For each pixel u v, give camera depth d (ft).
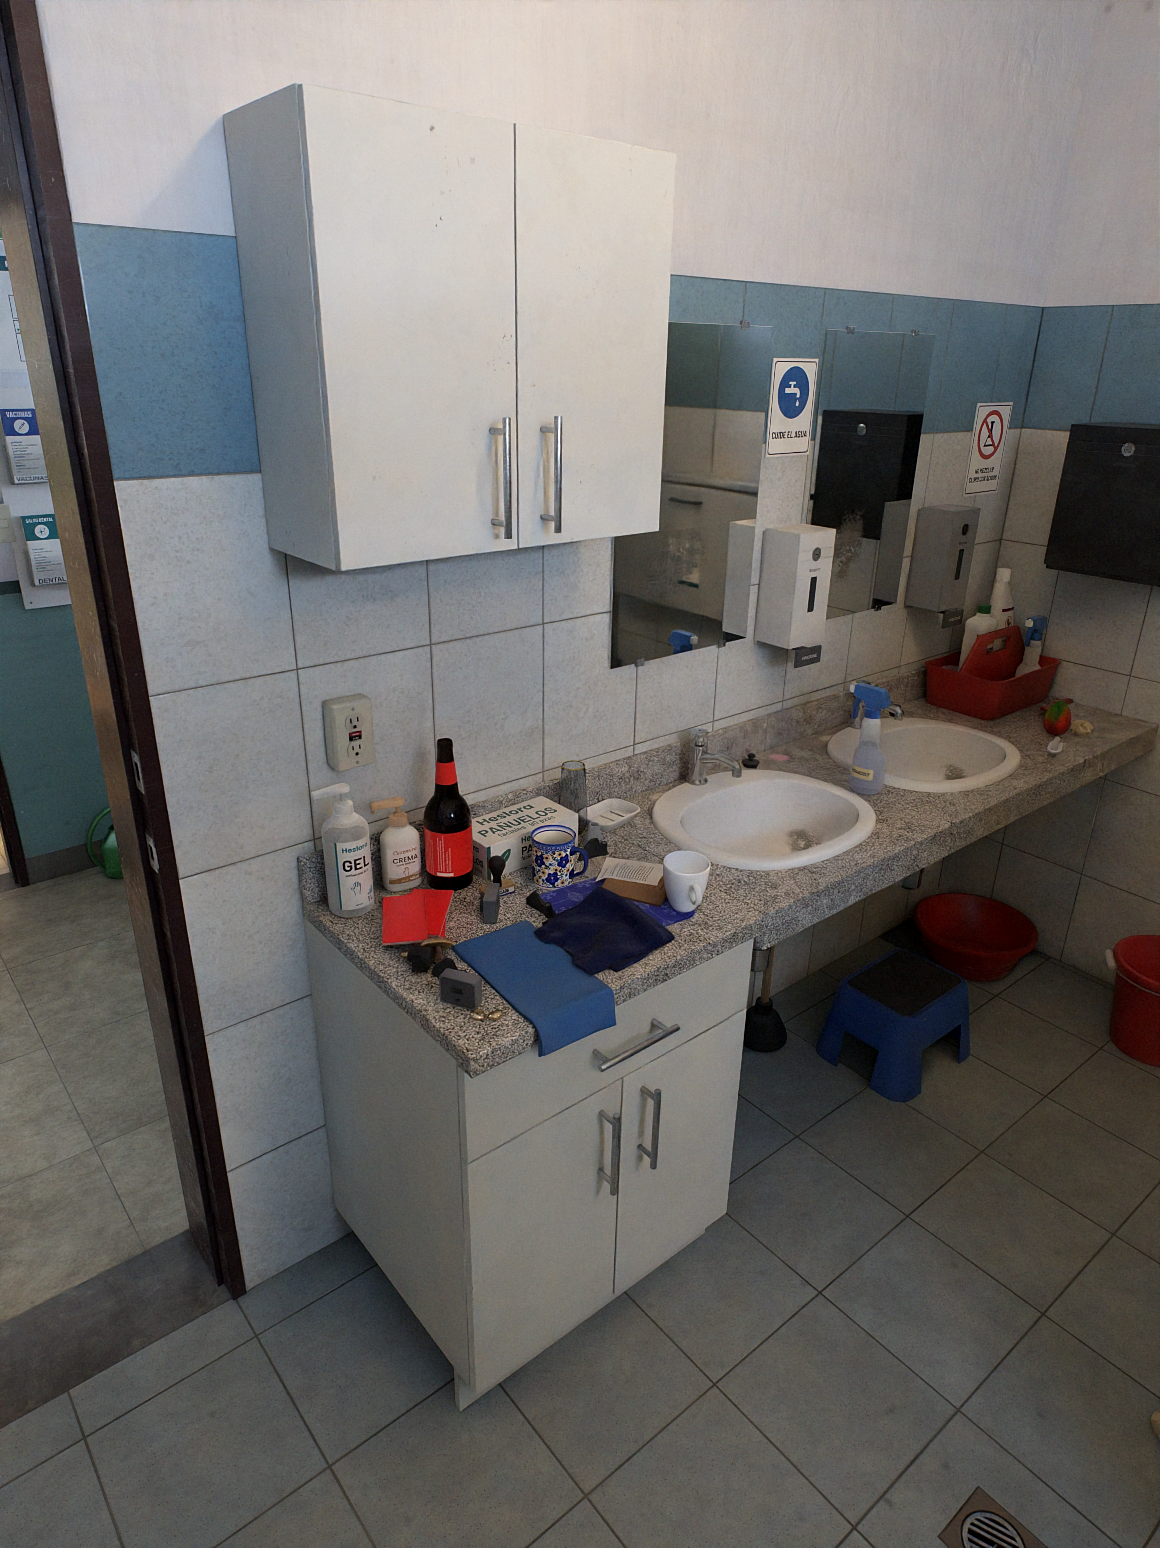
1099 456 7.951
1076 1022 9.134
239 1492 5.259
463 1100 4.633
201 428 4.558
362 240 3.987
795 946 9.423
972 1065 8.552
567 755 6.708
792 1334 6.161
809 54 6.140
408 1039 4.957
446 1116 4.817
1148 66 7.682
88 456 4.289
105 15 3.858
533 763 6.533
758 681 7.785
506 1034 4.612
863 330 7.272
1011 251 8.136
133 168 4.075
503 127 4.215
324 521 4.379
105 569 4.504
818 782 7.292
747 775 7.395
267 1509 5.187
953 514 8.163
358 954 5.216
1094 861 9.530
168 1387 5.790
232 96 4.221
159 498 4.536
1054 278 8.571
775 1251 6.735
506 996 4.849
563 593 6.241
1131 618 8.742
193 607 4.791
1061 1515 5.214
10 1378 5.823
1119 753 8.368
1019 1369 5.968
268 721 5.231
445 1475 5.355
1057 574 9.157
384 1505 5.211
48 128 3.844
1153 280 7.997
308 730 5.397
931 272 7.563
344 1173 6.293
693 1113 5.948
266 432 4.628
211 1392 5.763
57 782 11.039
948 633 9.413
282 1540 5.050
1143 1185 7.326
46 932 10.290
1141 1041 8.541
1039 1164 7.503
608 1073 5.271
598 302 4.798
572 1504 5.229
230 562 4.837
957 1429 5.627
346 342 4.075
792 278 6.654
